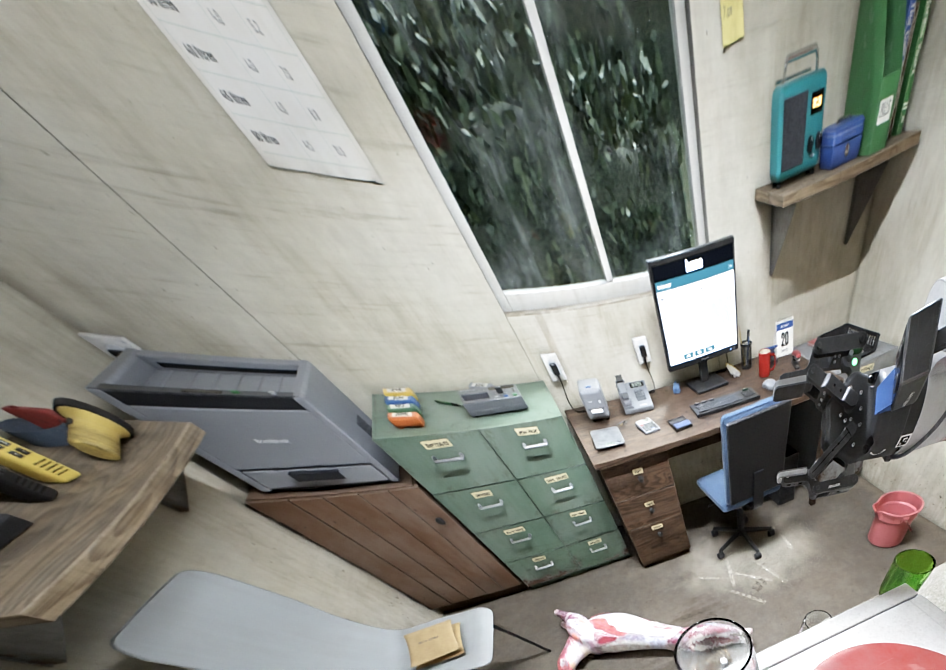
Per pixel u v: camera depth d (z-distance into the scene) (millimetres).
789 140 1693
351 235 1509
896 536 2129
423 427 1574
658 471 1816
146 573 1214
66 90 1336
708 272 1778
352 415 1630
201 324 1558
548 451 1708
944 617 415
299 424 1463
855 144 1777
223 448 1468
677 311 1794
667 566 2300
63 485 1098
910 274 1989
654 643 1749
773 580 2134
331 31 1353
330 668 1255
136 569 1206
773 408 1526
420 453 1561
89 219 1430
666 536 2148
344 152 1432
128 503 1064
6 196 1402
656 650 1876
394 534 1734
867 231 2138
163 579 1231
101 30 1307
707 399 1967
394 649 1411
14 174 1386
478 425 1594
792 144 1704
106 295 1504
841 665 287
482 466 1656
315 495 1581
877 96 1713
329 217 1484
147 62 1330
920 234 1915
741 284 1992
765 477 1795
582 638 1735
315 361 1649
